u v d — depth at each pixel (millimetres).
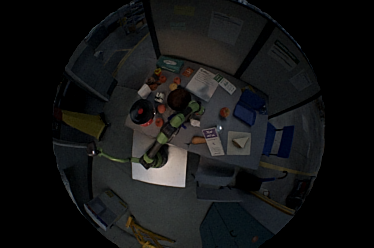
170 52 930
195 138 754
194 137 759
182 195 1404
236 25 409
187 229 1281
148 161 570
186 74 874
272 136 1119
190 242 1200
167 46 844
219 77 885
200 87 873
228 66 883
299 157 1524
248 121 840
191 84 875
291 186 1401
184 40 726
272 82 761
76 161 917
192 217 1336
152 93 856
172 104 836
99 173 1377
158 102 845
